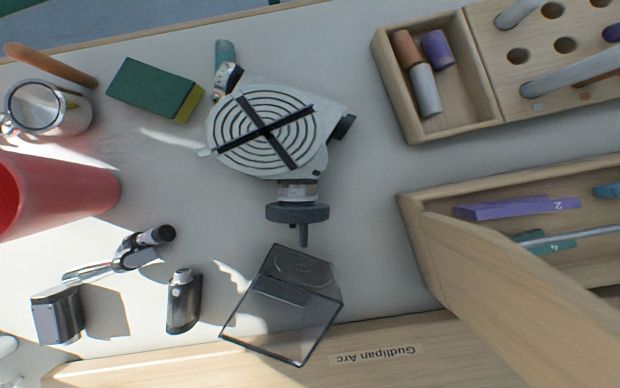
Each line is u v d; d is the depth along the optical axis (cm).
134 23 100.3
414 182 23.6
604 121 22.8
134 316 25.0
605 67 14.6
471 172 23.4
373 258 24.0
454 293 17.5
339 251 24.0
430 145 23.4
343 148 23.7
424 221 18.5
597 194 21.7
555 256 22.3
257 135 18.6
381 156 23.6
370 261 24.0
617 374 7.7
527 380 12.4
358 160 23.7
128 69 21.7
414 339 21.7
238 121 17.4
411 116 20.5
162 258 24.7
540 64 19.9
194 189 24.3
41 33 101.7
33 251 25.1
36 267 25.2
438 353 21.6
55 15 101.3
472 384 21.6
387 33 20.8
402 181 23.6
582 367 8.9
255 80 18.8
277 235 24.2
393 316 23.9
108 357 24.5
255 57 23.7
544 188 22.1
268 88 17.3
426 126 22.3
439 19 20.4
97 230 24.8
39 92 21.4
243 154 17.5
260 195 24.1
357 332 22.1
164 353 23.7
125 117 24.3
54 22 101.4
